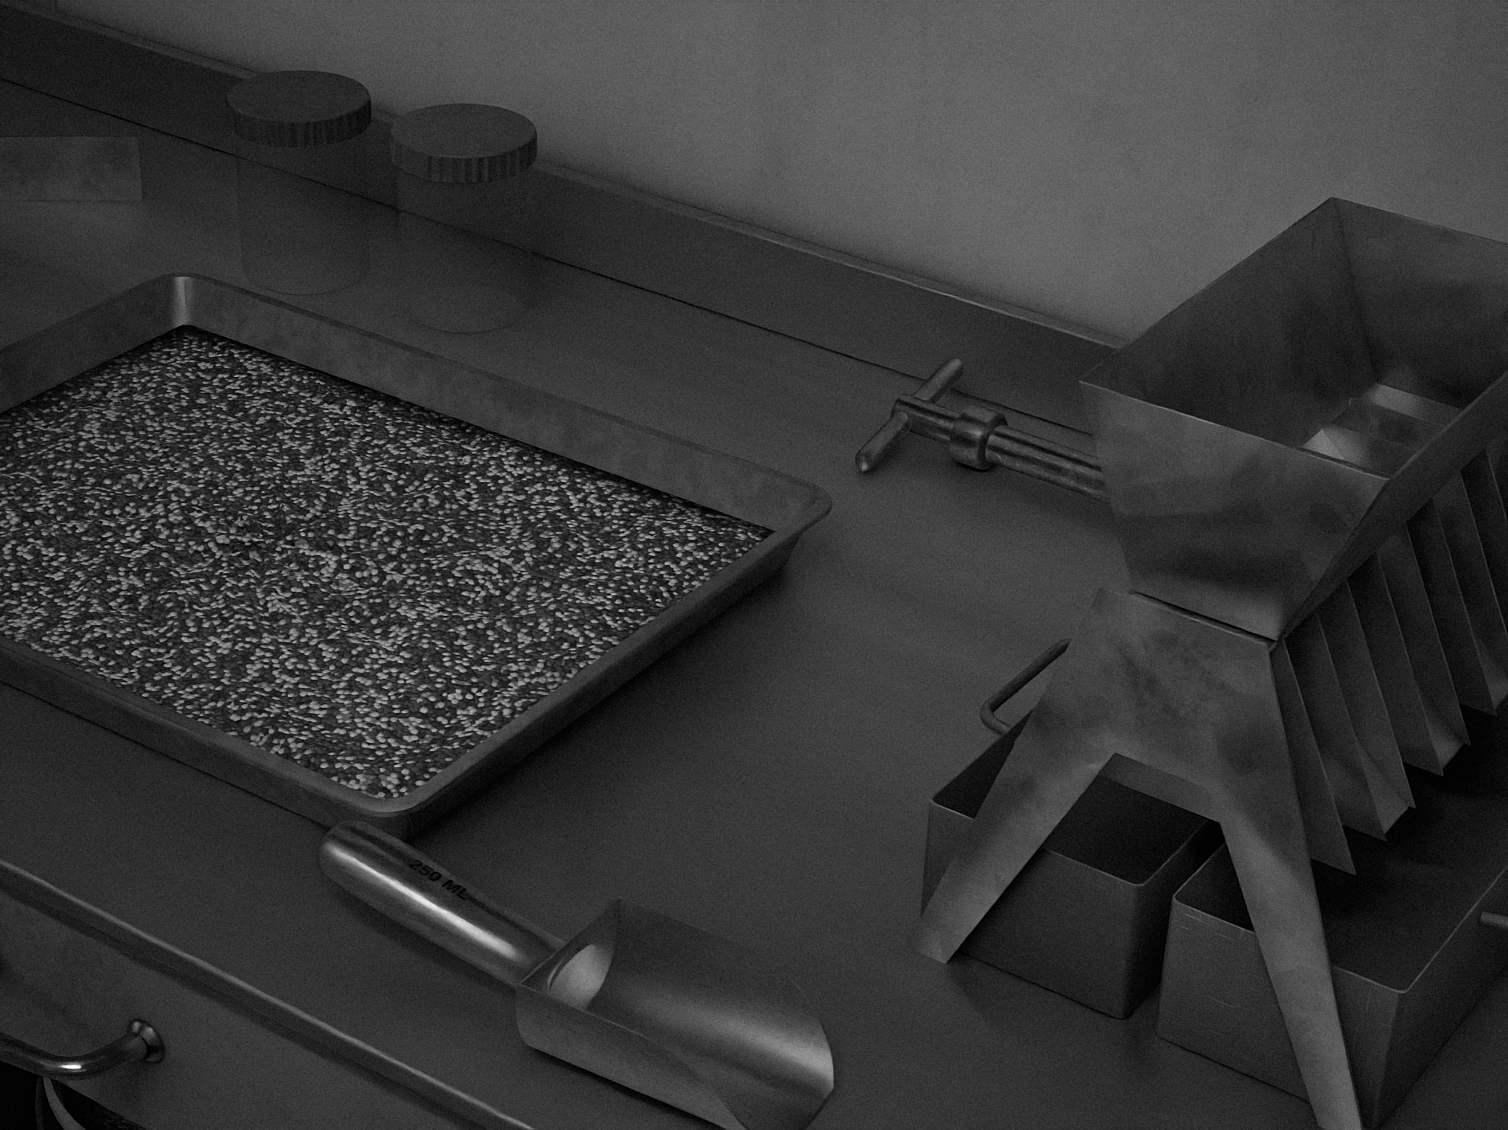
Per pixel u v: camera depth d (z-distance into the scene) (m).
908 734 1.359
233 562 1.443
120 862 1.248
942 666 1.413
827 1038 1.136
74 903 1.225
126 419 1.570
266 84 1.736
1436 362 1.243
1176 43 1.517
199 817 1.279
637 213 1.755
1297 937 1.097
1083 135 1.572
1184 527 1.074
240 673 1.358
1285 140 1.504
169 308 1.673
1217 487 1.059
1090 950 1.173
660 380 1.671
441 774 1.246
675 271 1.757
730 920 1.229
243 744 1.260
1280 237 1.200
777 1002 1.144
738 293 1.735
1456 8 1.421
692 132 1.726
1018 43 1.571
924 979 1.200
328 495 1.508
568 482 1.529
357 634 1.391
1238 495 1.055
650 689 1.384
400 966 1.193
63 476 1.517
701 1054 1.149
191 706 1.329
